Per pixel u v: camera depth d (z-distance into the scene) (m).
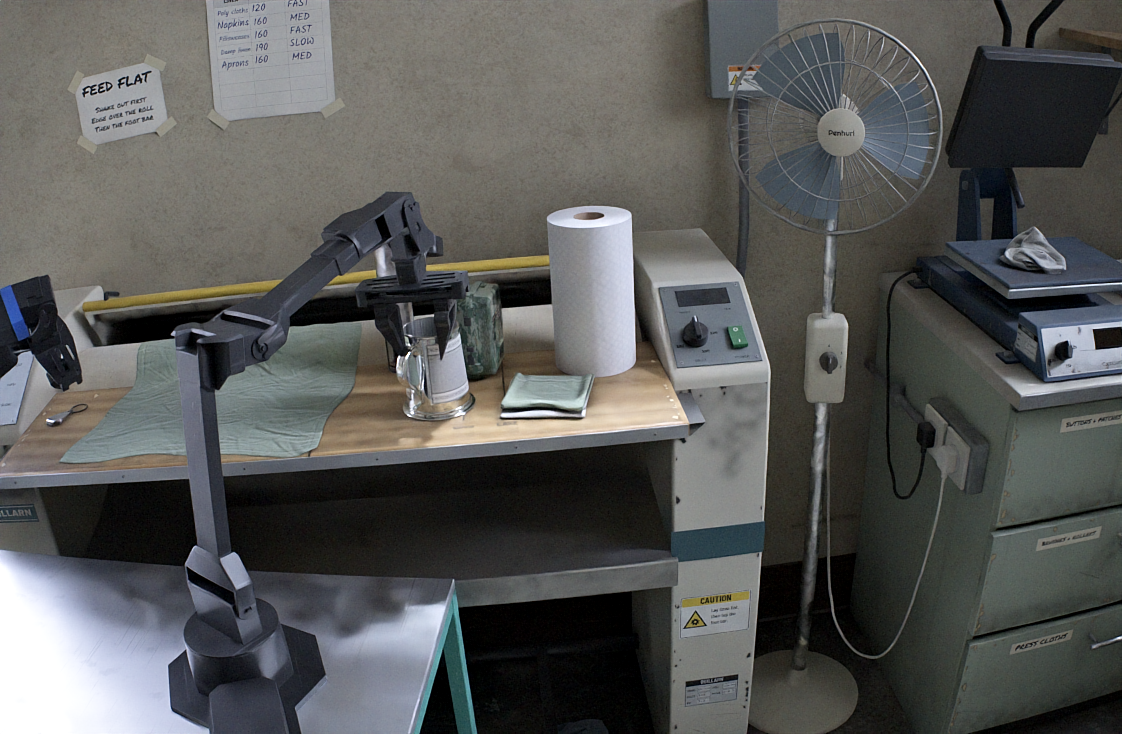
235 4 1.666
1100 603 1.649
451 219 1.872
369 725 1.057
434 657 1.189
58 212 1.781
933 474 1.788
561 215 1.439
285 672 1.115
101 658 1.160
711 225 1.923
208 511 1.041
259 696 1.027
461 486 1.714
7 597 1.281
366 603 1.280
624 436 1.304
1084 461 1.507
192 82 1.715
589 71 1.784
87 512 1.608
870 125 1.515
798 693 2.004
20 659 1.146
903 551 1.958
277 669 1.100
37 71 1.664
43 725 1.028
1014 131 1.618
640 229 1.914
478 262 1.659
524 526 1.620
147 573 1.350
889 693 2.021
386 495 1.701
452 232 1.883
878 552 2.107
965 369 1.621
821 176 1.565
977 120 1.593
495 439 1.296
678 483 1.506
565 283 1.417
